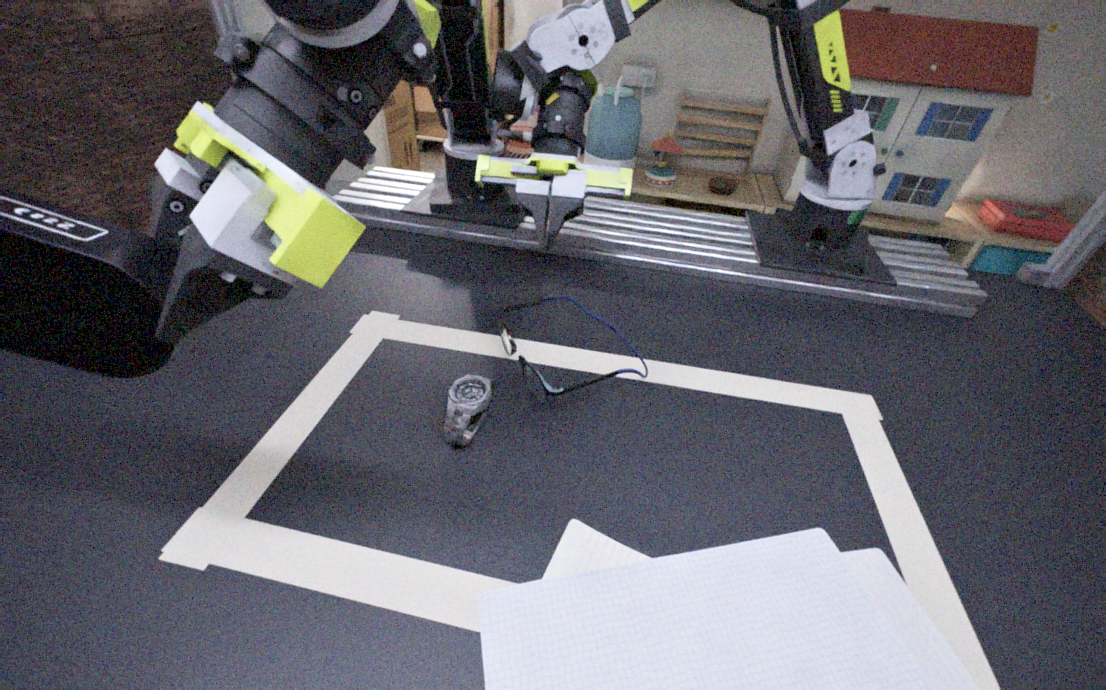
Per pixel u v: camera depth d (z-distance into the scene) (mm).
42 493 394
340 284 656
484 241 766
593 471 445
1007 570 396
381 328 587
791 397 539
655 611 351
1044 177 1689
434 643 328
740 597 363
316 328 580
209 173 253
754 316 661
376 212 772
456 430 435
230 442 444
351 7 192
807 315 671
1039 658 345
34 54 557
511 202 755
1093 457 499
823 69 556
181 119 748
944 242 1642
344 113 235
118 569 352
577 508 414
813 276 697
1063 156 1640
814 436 497
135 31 660
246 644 320
